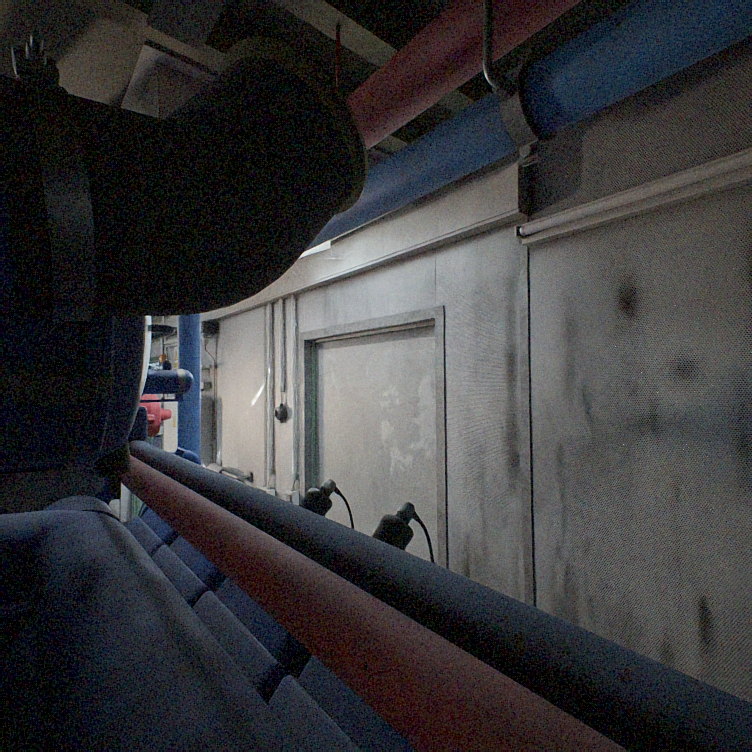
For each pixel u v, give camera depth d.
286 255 0.385
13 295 0.285
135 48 1.033
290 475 2.437
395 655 0.201
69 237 0.268
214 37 0.926
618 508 1.113
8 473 0.850
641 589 1.074
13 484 0.852
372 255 1.788
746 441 0.924
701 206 0.986
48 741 0.328
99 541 0.582
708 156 0.979
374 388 1.955
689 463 0.999
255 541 0.336
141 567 0.508
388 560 0.301
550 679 0.200
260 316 2.751
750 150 0.897
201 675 0.314
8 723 0.644
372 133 0.771
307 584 0.267
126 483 0.644
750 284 0.921
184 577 0.660
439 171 0.619
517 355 1.335
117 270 0.296
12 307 0.301
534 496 1.290
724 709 0.165
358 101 0.745
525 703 0.165
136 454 0.875
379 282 1.846
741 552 0.931
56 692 0.354
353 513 2.071
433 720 0.175
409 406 1.781
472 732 0.163
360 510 2.029
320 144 0.378
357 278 1.966
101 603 0.424
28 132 0.254
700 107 0.992
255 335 2.807
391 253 1.698
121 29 0.981
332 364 2.216
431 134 0.610
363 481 2.013
